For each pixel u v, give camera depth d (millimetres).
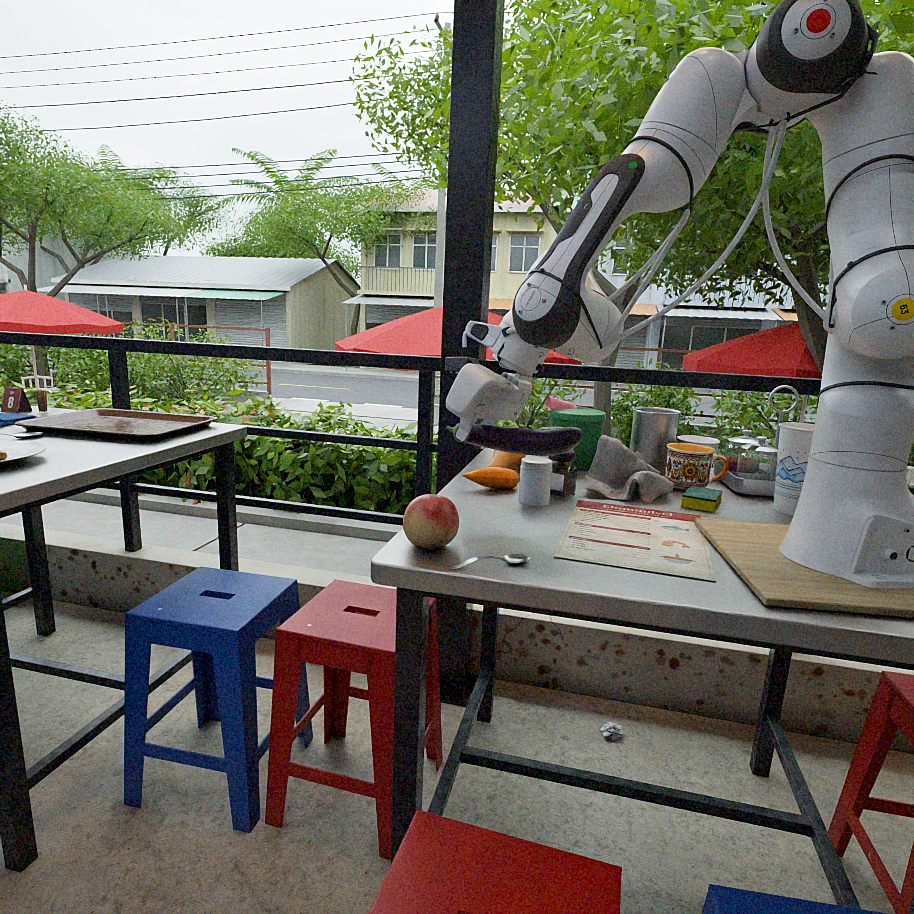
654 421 1292
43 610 1949
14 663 1540
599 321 803
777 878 1208
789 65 666
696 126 737
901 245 677
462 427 956
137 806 1309
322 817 1306
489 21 1347
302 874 1171
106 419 1681
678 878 1198
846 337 726
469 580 760
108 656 1871
